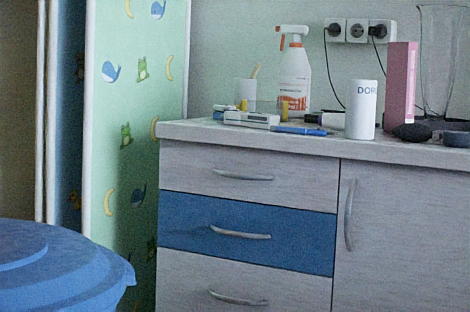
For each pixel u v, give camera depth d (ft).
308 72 7.354
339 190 5.873
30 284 3.640
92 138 6.603
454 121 6.836
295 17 7.745
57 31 6.585
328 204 5.923
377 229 5.761
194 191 6.455
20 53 7.313
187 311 6.593
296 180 6.026
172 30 7.769
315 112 7.060
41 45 6.609
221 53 8.160
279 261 6.154
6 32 7.135
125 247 7.275
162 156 6.569
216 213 6.378
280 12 7.814
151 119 7.532
